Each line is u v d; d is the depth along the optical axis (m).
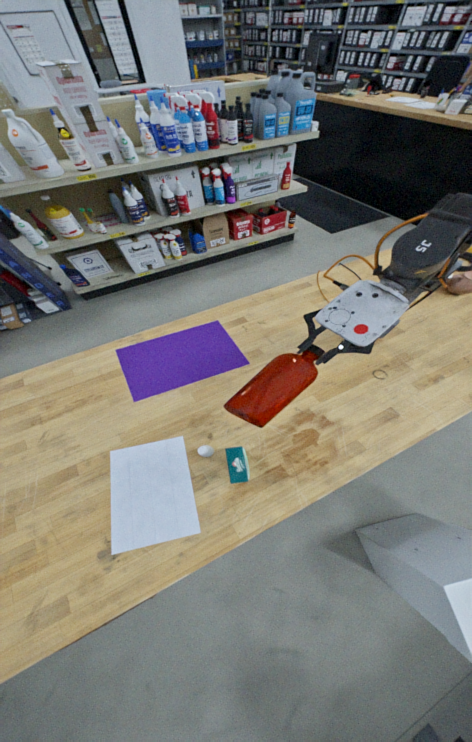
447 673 0.929
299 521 1.217
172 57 3.129
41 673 0.958
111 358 0.897
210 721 0.882
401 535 1.003
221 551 0.567
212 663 0.960
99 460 0.692
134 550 0.573
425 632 0.991
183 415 0.762
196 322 0.990
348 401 0.773
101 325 2.032
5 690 0.936
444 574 0.686
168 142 1.481
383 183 2.811
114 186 1.833
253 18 5.222
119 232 1.785
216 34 5.323
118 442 0.720
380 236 2.687
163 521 0.604
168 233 2.157
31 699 0.922
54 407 0.791
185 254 2.288
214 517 0.606
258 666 0.952
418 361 0.852
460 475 1.314
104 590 0.535
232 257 2.527
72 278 1.975
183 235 2.424
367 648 0.971
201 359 0.883
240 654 0.971
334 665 0.948
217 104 1.534
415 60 3.699
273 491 0.635
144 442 0.717
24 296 2.115
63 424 0.757
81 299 2.227
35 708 0.910
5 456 0.706
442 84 3.079
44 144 1.291
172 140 1.471
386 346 0.893
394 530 1.068
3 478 0.672
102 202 1.888
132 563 0.560
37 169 1.351
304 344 0.416
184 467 0.674
